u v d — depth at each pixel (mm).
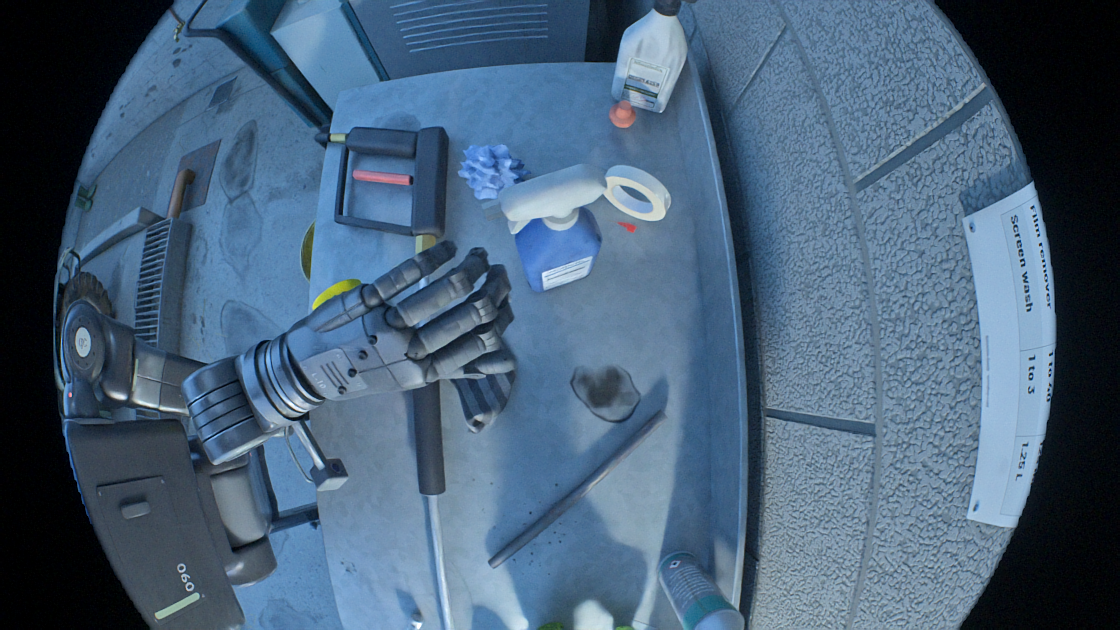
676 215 570
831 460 344
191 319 1418
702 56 578
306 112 1087
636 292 558
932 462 204
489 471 532
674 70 477
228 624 276
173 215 1373
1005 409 127
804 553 370
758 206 486
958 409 182
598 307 556
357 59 955
